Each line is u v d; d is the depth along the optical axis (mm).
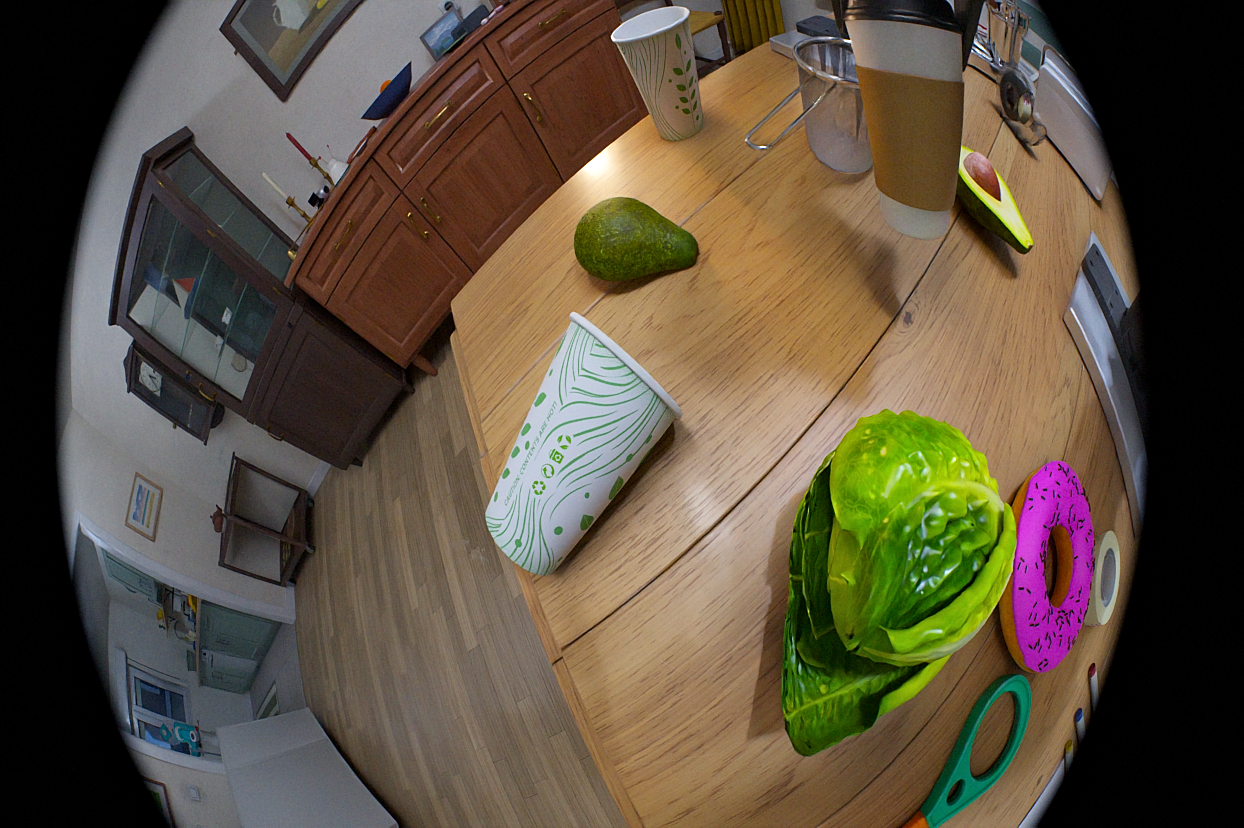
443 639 1110
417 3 808
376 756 1047
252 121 642
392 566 1353
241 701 1876
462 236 1228
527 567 179
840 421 169
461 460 1350
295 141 773
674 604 179
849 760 104
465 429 1397
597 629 191
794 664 120
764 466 182
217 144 554
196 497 1220
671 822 130
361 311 1157
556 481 168
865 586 82
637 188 304
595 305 277
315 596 1636
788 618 131
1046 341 91
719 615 166
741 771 129
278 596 1666
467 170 1075
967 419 126
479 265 1348
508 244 363
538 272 321
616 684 175
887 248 181
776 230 226
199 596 980
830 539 124
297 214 1050
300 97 753
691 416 211
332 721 1242
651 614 182
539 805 761
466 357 327
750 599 162
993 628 81
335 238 924
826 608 128
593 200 325
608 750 161
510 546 176
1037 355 96
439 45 914
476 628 1069
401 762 990
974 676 79
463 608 1118
